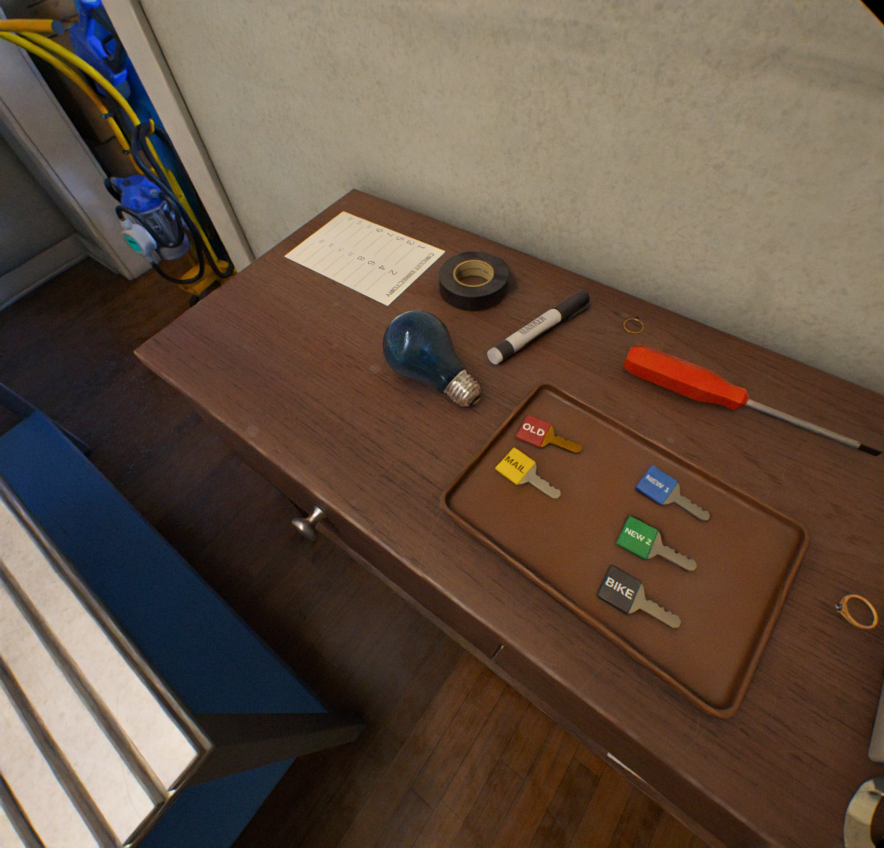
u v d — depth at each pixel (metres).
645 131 0.356
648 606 0.293
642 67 0.328
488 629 0.305
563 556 0.319
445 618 0.472
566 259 0.488
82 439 1.412
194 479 1.302
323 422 0.400
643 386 0.394
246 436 0.398
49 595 0.387
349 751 0.926
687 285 0.424
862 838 0.225
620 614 0.296
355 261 0.516
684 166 0.356
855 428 0.357
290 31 0.497
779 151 0.313
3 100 1.283
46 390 1.538
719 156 0.337
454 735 0.927
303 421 0.402
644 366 0.382
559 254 0.489
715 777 0.250
